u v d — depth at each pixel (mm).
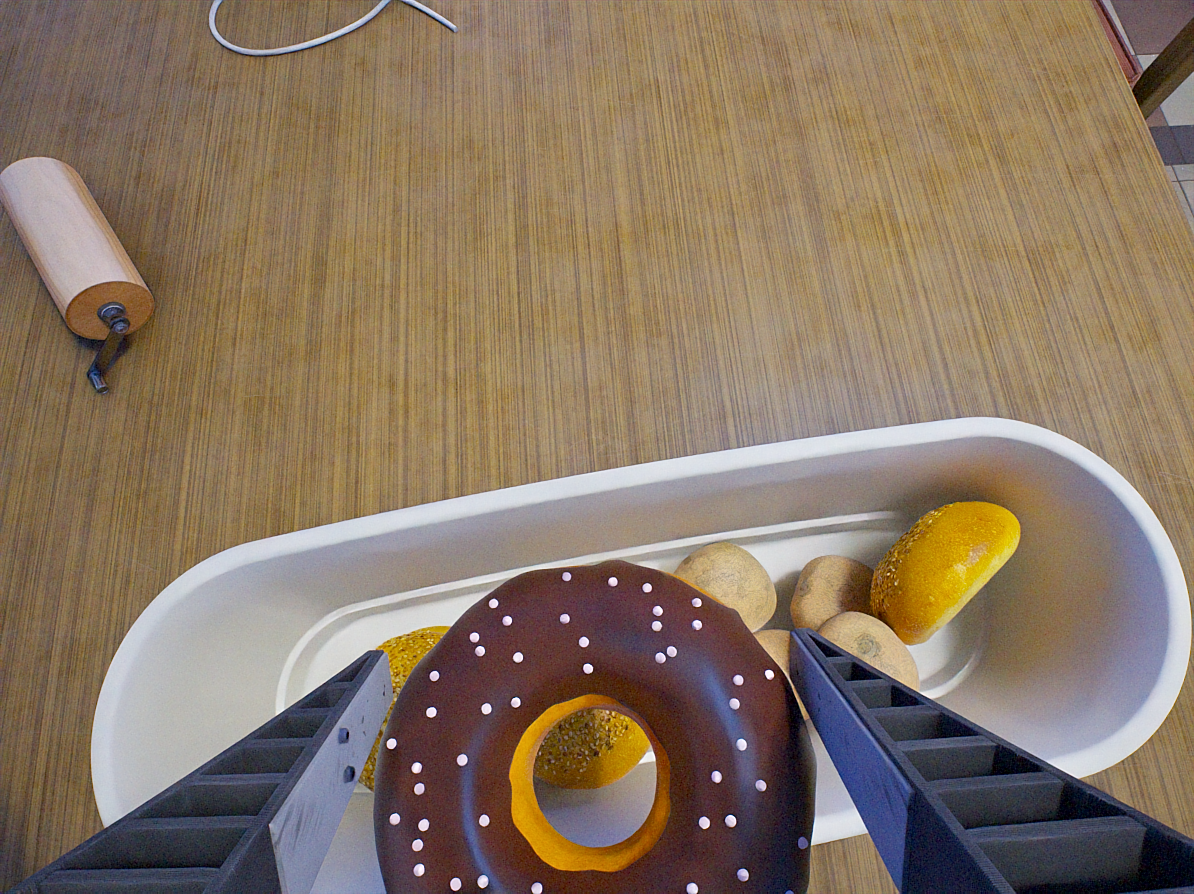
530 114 466
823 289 415
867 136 450
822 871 318
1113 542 247
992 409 387
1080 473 245
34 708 355
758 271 421
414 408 401
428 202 446
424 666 156
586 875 138
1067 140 444
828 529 346
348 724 132
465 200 446
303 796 110
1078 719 231
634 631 147
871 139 449
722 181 443
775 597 317
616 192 443
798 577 348
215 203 453
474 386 404
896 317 407
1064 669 260
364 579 295
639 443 389
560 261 428
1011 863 89
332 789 122
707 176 444
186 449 398
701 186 442
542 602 154
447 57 486
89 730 350
